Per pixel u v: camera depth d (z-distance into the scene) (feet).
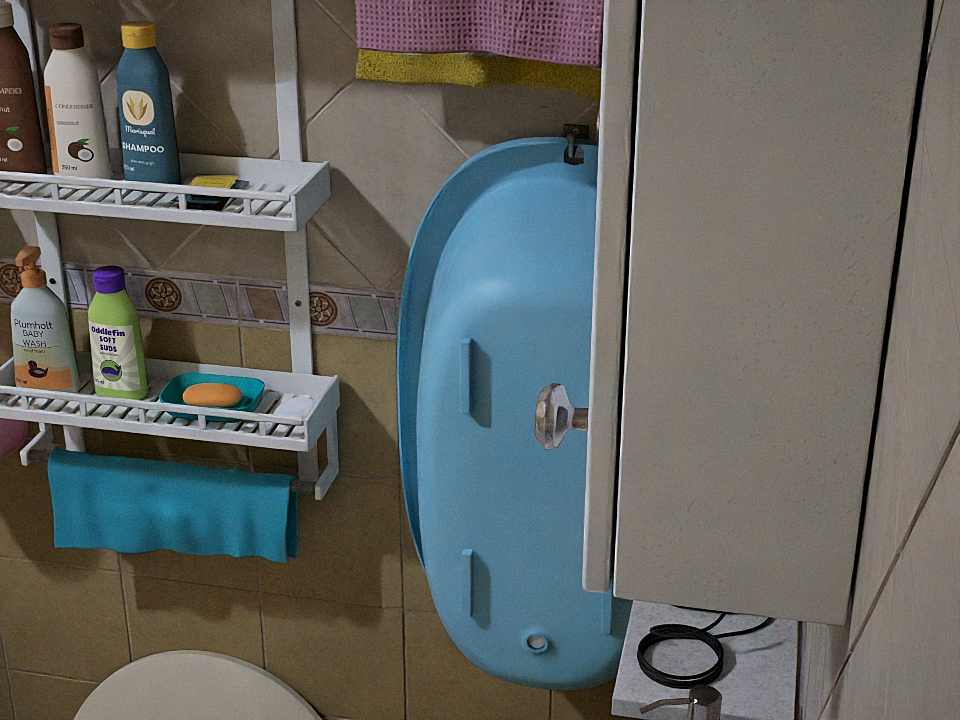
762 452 2.263
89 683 7.425
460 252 5.623
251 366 6.430
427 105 5.750
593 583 2.435
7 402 6.328
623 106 2.084
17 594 7.275
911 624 1.504
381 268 6.092
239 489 6.393
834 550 2.309
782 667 4.175
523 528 5.712
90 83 5.751
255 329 6.346
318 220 6.060
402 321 6.091
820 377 2.191
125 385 6.295
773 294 2.151
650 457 2.309
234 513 6.447
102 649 7.310
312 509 6.681
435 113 5.757
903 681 1.528
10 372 6.440
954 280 1.418
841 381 2.186
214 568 6.944
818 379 2.193
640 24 2.090
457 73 5.419
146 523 6.570
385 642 6.913
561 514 5.647
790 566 2.338
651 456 2.308
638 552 2.387
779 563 2.340
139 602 7.130
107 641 7.281
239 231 6.161
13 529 7.105
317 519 6.698
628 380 2.260
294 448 6.026
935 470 1.435
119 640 7.261
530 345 5.356
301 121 5.892
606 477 2.345
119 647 7.281
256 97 5.890
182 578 7.010
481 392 5.486
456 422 5.566
